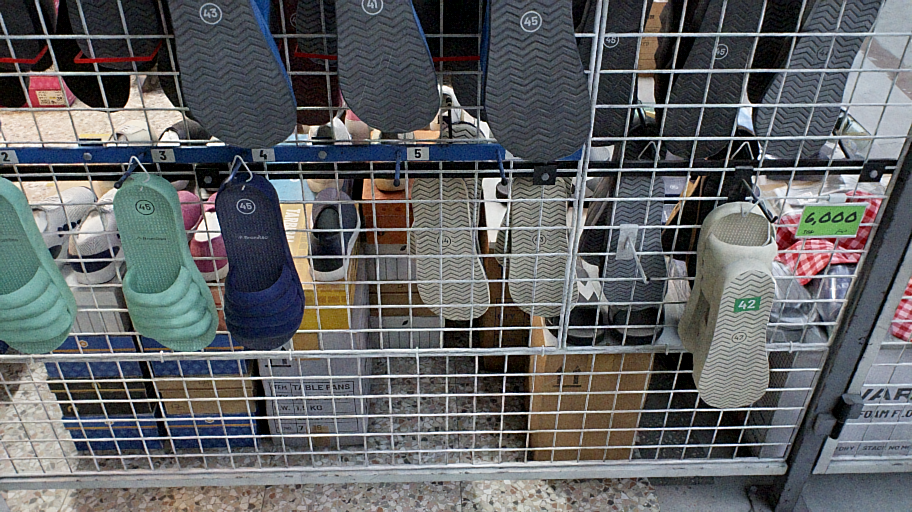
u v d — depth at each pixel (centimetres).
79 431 172.8
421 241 128.3
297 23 104.5
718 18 109.1
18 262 117.5
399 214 176.0
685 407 187.9
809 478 172.7
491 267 177.1
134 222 113.8
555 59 86.6
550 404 160.2
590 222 139.7
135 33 104.7
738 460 157.2
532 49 85.8
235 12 83.8
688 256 135.3
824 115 116.5
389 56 88.3
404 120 93.7
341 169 116.5
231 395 167.9
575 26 122.8
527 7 83.1
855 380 143.3
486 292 133.5
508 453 177.2
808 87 114.3
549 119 90.9
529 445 179.0
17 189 112.3
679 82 114.4
